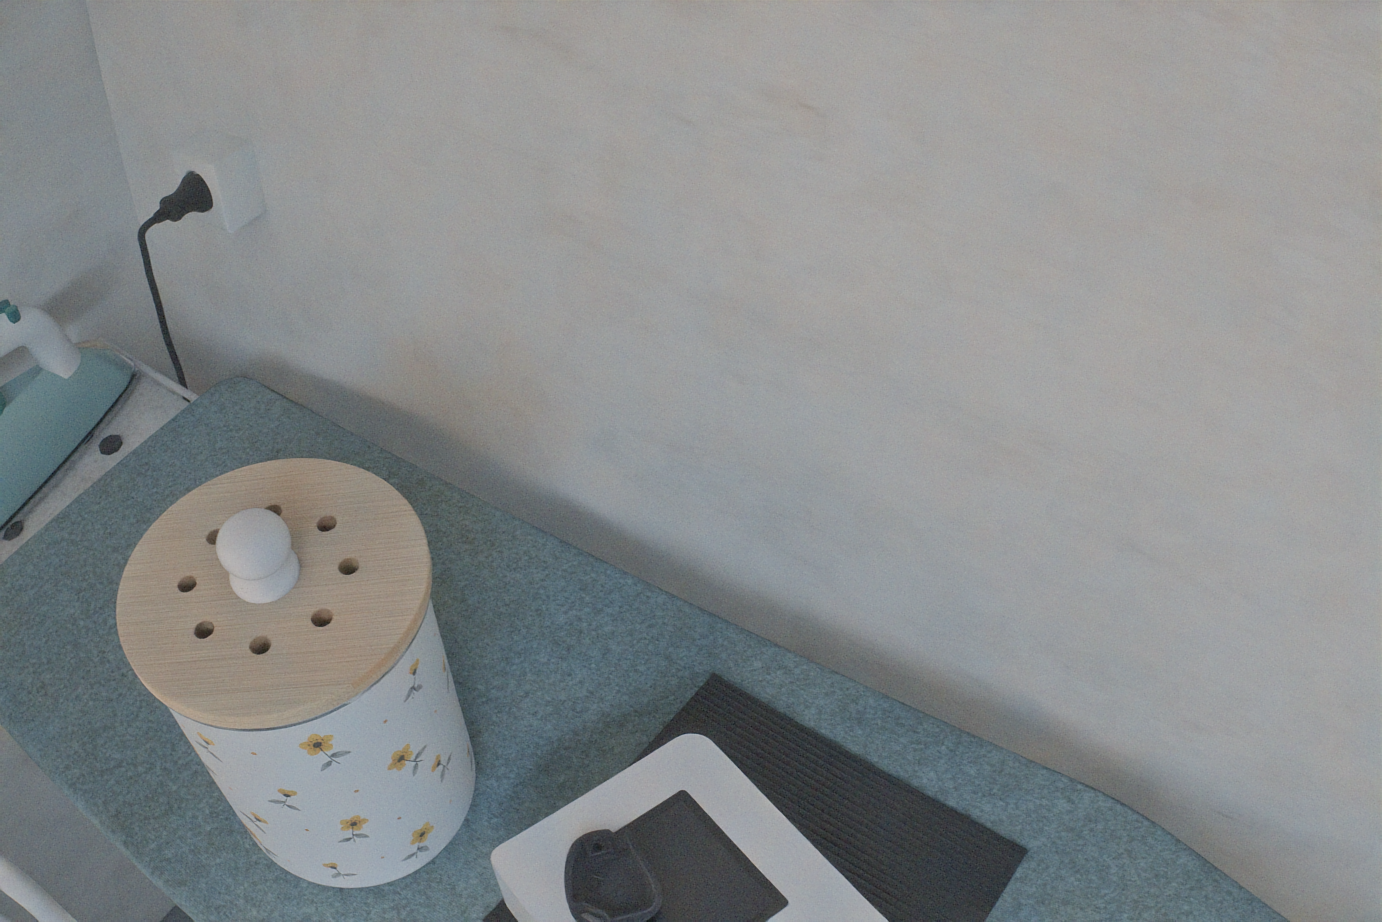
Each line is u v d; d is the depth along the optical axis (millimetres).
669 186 610
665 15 540
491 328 775
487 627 691
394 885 556
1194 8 395
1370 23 352
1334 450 476
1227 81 406
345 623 450
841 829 588
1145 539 576
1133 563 590
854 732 640
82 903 1201
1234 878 701
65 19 805
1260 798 640
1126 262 487
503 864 508
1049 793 606
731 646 686
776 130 550
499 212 697
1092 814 594
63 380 805
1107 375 530
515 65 613
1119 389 530
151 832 564
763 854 516
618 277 676
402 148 710
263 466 518
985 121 484
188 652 434
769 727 638
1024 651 681
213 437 815
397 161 721
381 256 795
